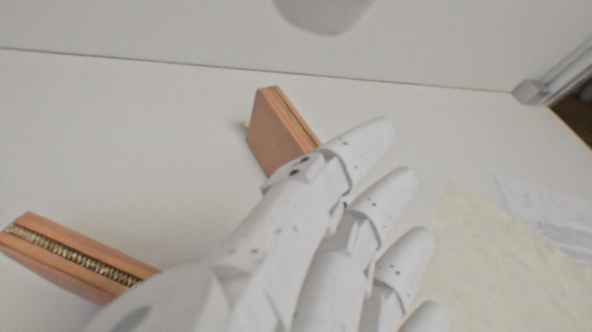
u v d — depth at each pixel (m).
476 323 0.262
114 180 0.253
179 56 0.360
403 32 0.402
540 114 0.555
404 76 0.475
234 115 0.339
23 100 0.277
